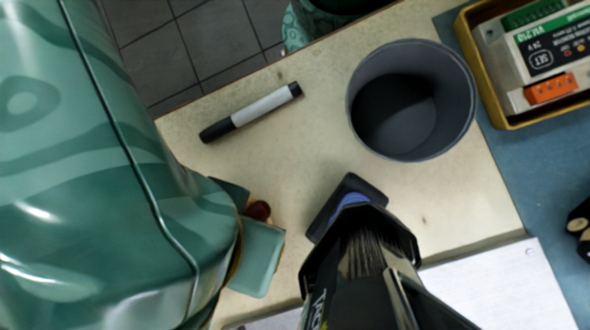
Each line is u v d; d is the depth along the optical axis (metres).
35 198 0.084
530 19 0.248
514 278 0.279
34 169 0.088
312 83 0.330
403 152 0.310
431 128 0.304
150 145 0.111
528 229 0.287
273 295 0.341
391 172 0.314
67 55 0.112
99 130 0.100
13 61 0.104
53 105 0.099
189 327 0.098
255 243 0.195
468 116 0.227
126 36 1.411
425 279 0.294
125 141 0.103
